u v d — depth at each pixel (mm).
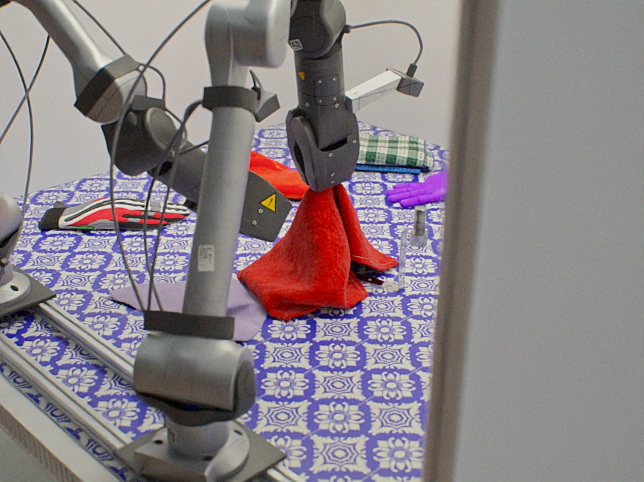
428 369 1106
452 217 471
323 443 968
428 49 1858
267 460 900
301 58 1110
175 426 862
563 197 517
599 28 484
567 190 518
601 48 493
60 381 1072
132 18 1676
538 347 559
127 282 1313
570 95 484
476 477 554
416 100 1925
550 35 449
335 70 1119
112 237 1460
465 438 525
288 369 1103
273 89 2001
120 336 1171
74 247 1423
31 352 1131
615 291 623
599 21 482
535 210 497
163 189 1662
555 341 575
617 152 552
